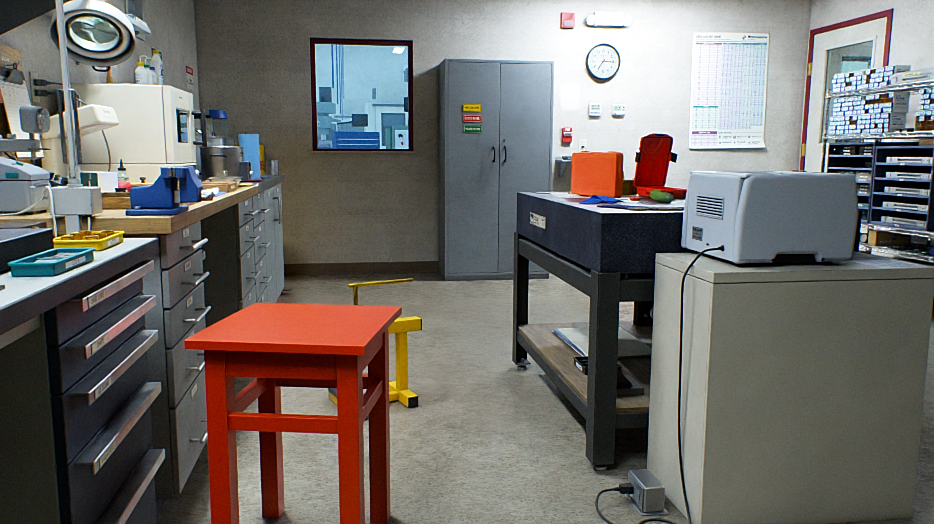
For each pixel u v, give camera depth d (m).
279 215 4.587
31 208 1.906
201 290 2.387
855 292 2.029
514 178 5.999
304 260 6.286
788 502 2.094
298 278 6.137
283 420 1.751
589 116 6.486
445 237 5.982
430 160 6.327
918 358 2.090
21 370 1.245
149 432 1.784
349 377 1.710
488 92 5.864
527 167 6.002
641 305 3.563
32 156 2.249
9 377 1.244
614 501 2.248
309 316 1.946
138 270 1.599
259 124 6.067
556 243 2.846
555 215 2.853
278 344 1.683
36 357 1.245
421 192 6.356
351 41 6.112
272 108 6.065
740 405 2.026
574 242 2.614
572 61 6.391
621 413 2.439
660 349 2.305
